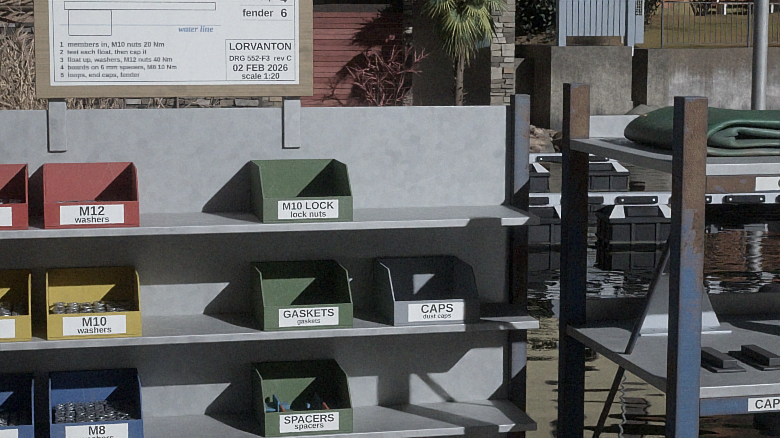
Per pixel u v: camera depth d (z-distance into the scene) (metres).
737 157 2.387
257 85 2.628
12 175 2.568
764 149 2.407
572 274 2.787
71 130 2.587
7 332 2.433
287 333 2.530
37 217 2.572
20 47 25.963
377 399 2.764
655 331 2.711
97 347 2.642
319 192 2.687
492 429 2.630
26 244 2.594
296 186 2.676
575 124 2.753
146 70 2.584
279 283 2.691
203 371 2.688
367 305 2.738
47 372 2.628
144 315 2.653
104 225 2.446
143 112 2.609
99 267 2.619
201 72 2.604
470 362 2.795
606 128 2.794
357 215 2.612
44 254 2.602
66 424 2.472
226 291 2.679
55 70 2.551
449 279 2.759
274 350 2.711
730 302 2.892
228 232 2.488
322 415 2.564
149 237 2.638
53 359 2.628
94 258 2.622
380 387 2.763
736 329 2.755
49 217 2.426
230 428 2.604
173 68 2.593
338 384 2.687
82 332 2.459
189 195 2.644
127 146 2.611
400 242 2.737
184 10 2.585
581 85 2.746
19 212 2.414
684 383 2.304
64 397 2.633
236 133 2.649
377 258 2.725
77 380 2.634
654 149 2.534
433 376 2.782
